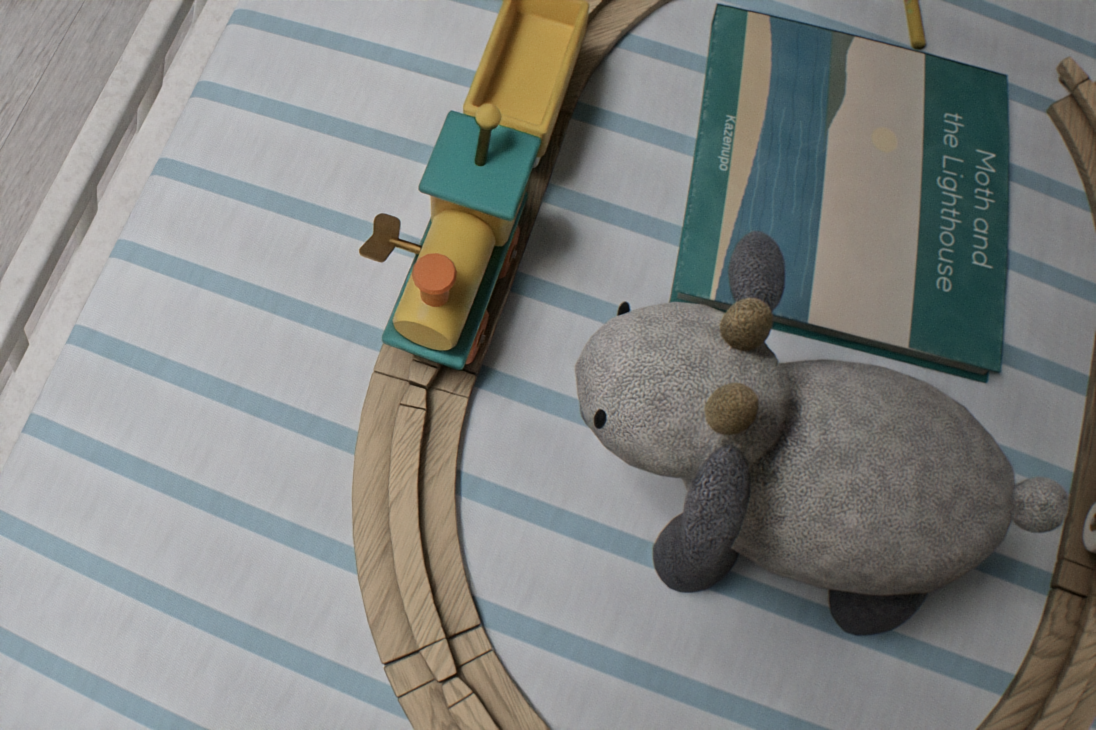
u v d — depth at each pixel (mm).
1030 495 318
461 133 463
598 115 541
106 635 505
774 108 499
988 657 394
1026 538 407
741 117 502
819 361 367
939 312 441
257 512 510
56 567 523
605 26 549
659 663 438
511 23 527
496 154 455
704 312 338
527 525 476
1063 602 385
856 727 402
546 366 501
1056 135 468
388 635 466
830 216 472
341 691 469
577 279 512
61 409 554
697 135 521
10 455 555
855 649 415
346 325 533
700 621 439
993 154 459
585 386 354
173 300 561
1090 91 454
